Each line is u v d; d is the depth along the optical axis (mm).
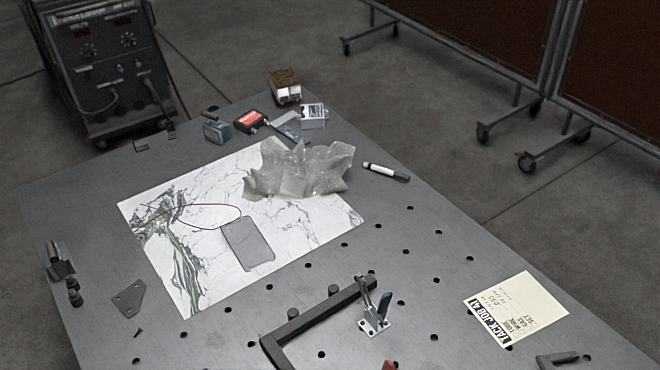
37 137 3110
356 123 3076
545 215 2486
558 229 2420
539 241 2373
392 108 3170
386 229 1298
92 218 1370
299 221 1328
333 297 1129
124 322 1136
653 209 2484
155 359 1069
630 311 2093
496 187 2638
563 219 2463
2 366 2036
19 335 2133
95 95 2718
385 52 3660
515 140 2900
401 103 3204
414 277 1190
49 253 1178
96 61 2623
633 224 2422
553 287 1154
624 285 2183
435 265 1212
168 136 1608
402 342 1073
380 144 2925
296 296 1166
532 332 1076
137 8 2579
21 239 2518
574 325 1084
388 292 990
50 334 2130
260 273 1214
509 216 2491
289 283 1192
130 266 1248
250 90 3382
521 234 2407
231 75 3525
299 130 1607
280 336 1066
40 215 1386
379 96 3269
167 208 1383
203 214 1361
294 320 1092
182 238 1303
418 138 2950
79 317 1150
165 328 1121
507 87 3281
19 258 2432
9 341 2115
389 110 3156
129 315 1145
